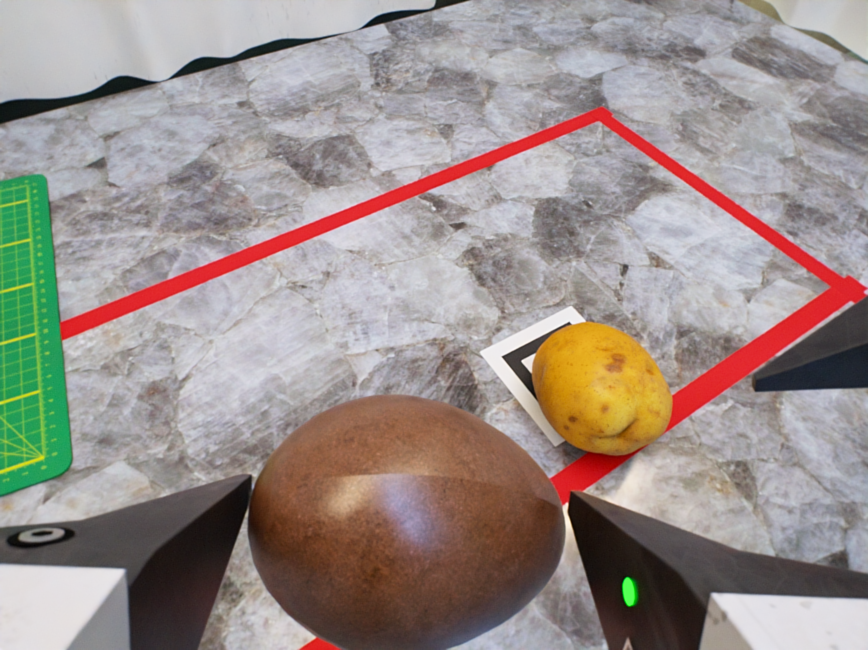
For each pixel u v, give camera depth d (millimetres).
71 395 371
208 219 475
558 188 517
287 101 583
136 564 77
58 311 409
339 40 662
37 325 400
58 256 444
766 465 361
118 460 346
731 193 523
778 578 86
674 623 86
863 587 85
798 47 697
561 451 362
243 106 575
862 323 156
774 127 591
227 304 422
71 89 570
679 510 342
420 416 127
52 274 429
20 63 541
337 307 424
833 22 710
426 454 118
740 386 397
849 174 548
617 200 511
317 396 378
